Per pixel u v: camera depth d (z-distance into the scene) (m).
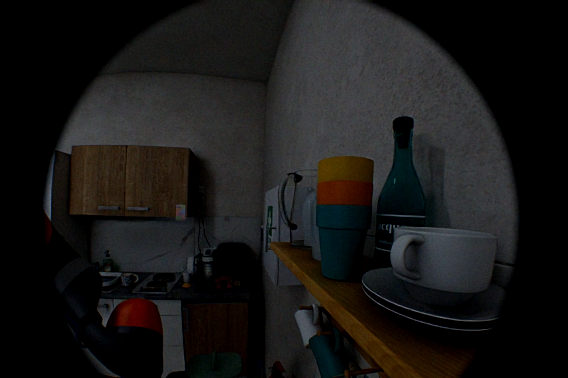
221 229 2.042
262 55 1.637
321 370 0.412
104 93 1.705
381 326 0.162
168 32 1.304
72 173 1.438
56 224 1.313
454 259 0.144
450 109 0.258
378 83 0.411
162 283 1.604
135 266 1.880
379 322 0.168
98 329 0.349
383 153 0.405
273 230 0.791
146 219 1.880
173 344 1.476
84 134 1.694
